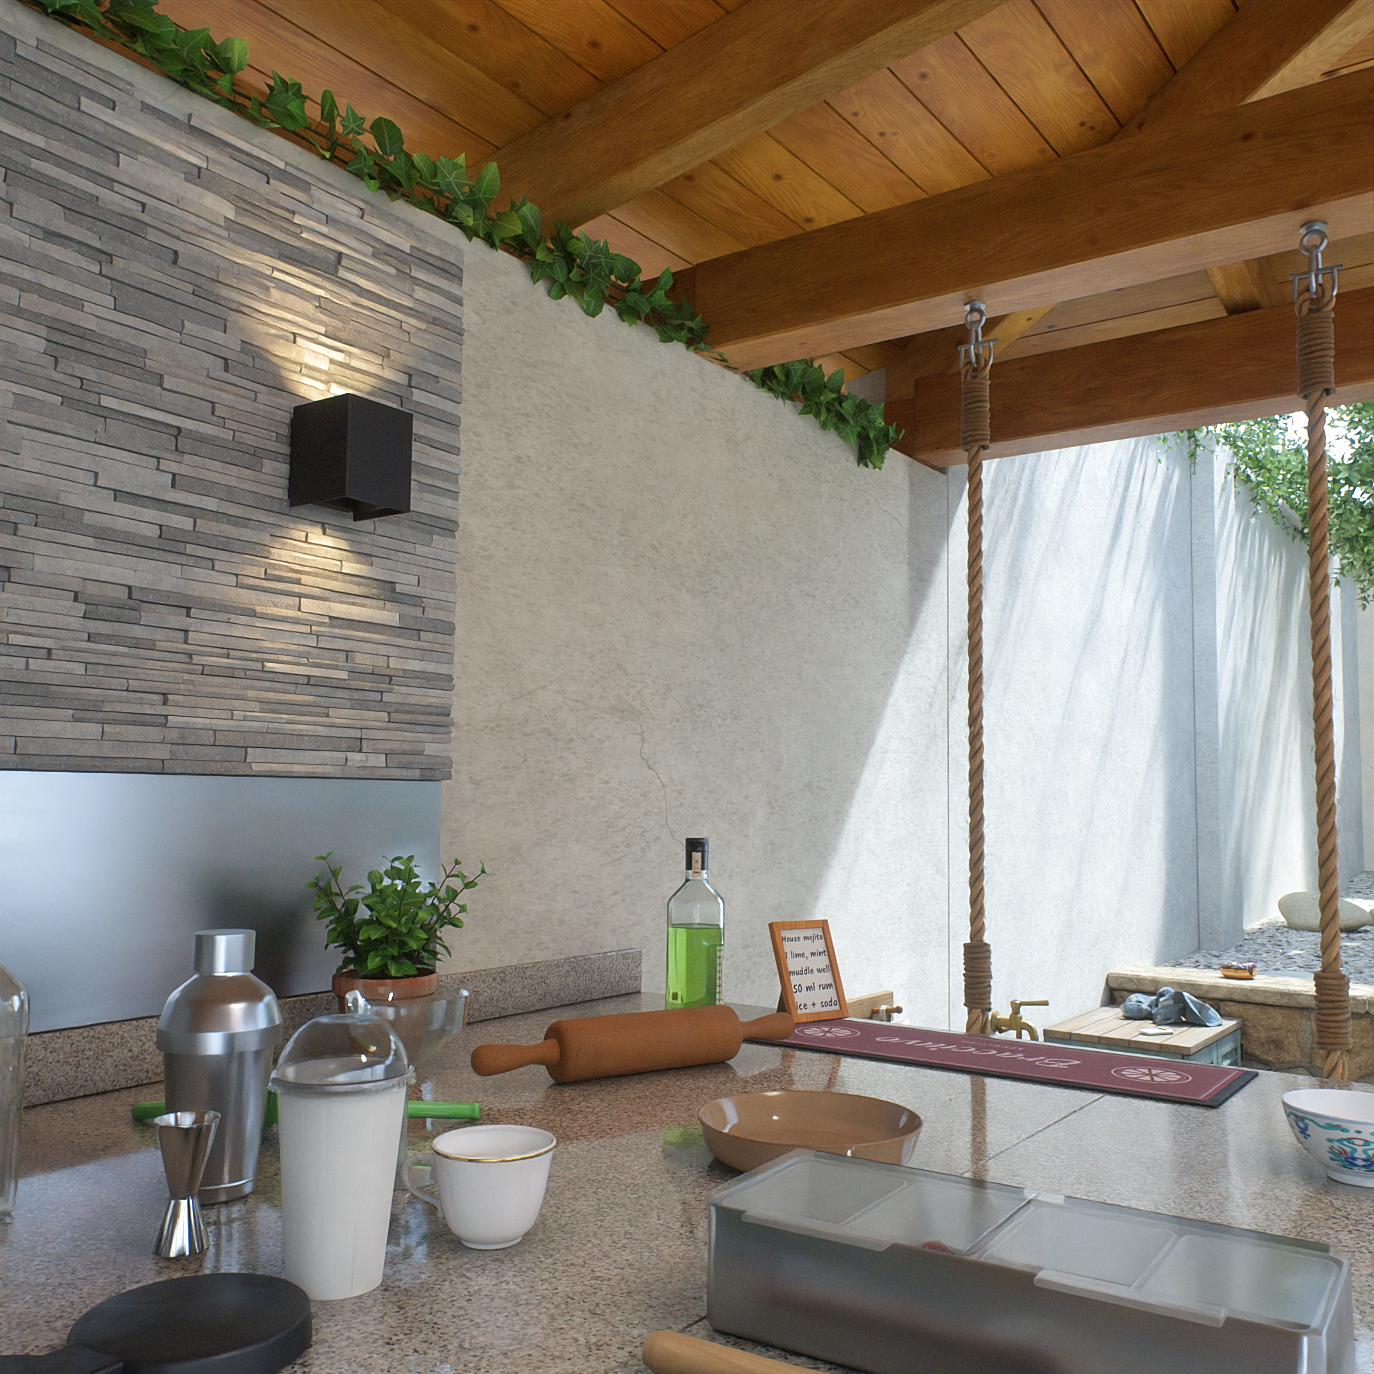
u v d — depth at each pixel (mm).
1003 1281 679
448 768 1775
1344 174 1724
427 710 1752
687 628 2297
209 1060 997
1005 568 3535
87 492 1374
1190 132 1846
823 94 1940
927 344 3139
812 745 2644
